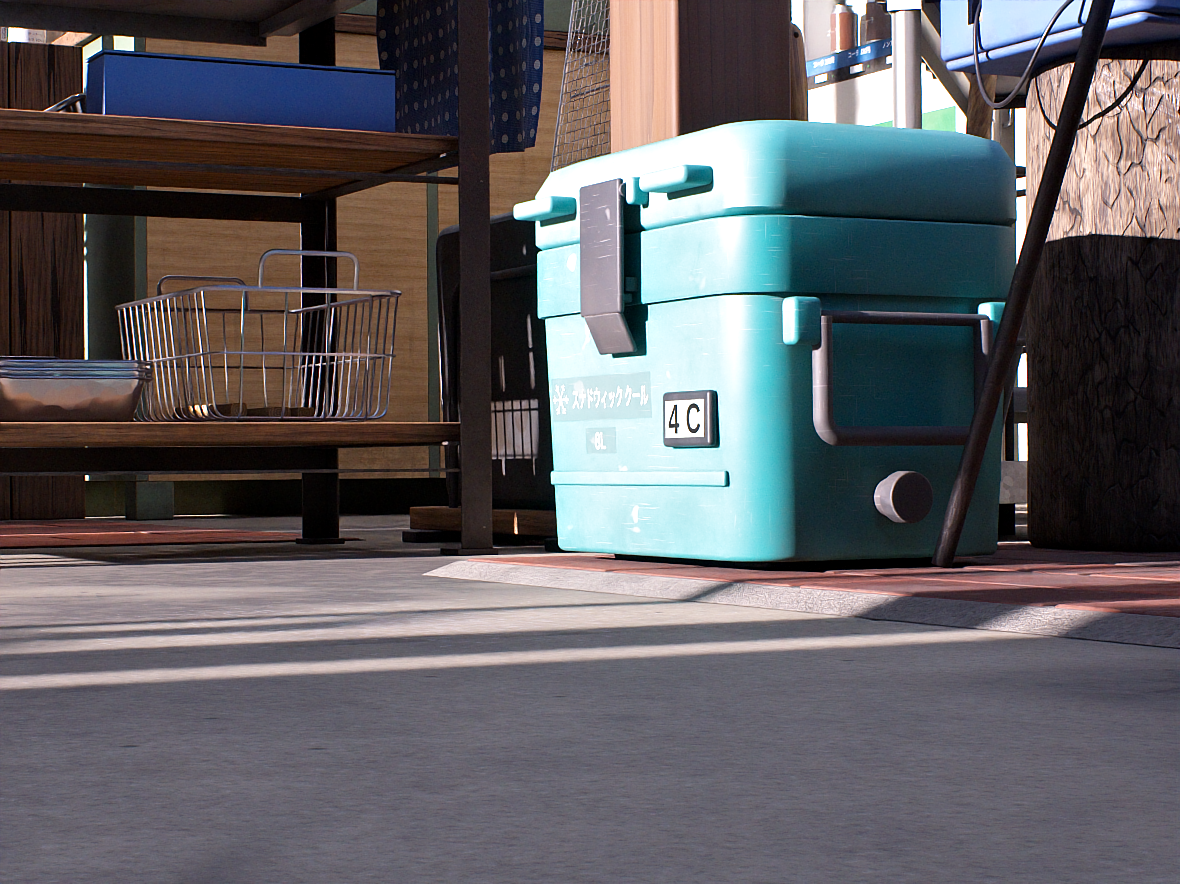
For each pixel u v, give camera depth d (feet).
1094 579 4.480
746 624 3.857
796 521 4.867
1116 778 1.960
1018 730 2.314
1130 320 5.759
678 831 1.698
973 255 5.043
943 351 5.027
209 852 1.623
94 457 7.712
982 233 5.054
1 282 11.449
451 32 7.424
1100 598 3.852
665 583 4.731
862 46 18.009
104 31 7.850
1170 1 5.490
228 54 11.985
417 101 7.700
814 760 2.095
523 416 7.642
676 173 4.864
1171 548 5.703
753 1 6.616
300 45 8.073
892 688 2.751
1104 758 2.092
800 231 4.843
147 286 11.774
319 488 8.082
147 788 1.950
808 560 4.894
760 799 1.856
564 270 5.484
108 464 7.733
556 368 5.568
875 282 4.926
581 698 2.665
